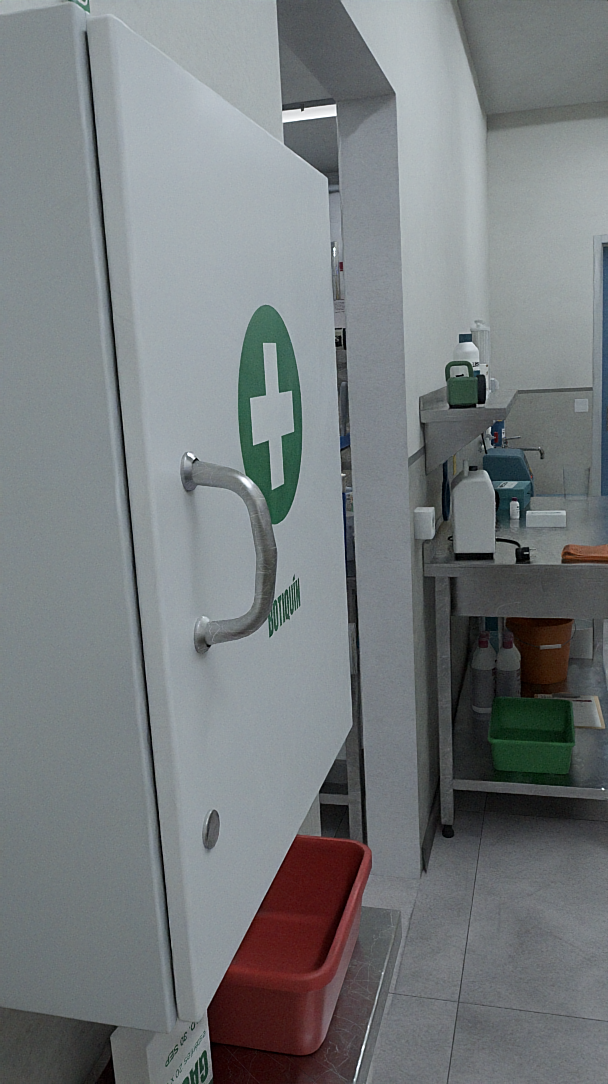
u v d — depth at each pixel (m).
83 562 0.444
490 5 3.747
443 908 2.428
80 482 0.436
